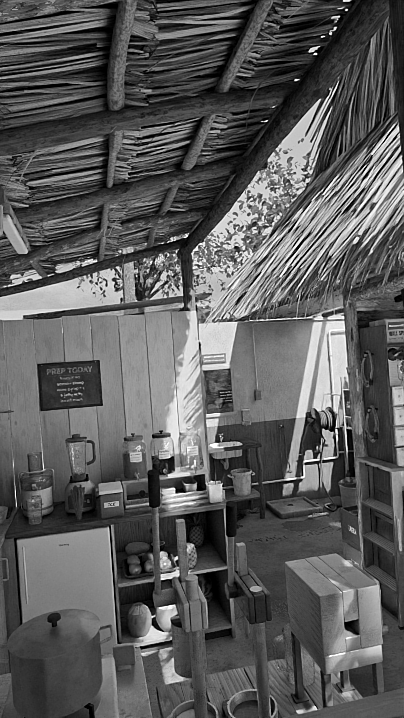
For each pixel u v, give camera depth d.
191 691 1.577
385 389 3.239
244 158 2.413
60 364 3.528
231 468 5.923
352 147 2.882
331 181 2.822
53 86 1.591
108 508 3.019
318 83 1.559
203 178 2.368
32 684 1.136
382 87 2.616
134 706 1.325
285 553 4.521
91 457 3.582
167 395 3.715
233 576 1.388
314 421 5.975
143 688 1.396
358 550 3.804
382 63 2.618
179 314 3.742
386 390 3.229
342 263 2.213
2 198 1.927
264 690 1.301
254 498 5.513
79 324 3.577
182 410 3.736
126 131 1.811
